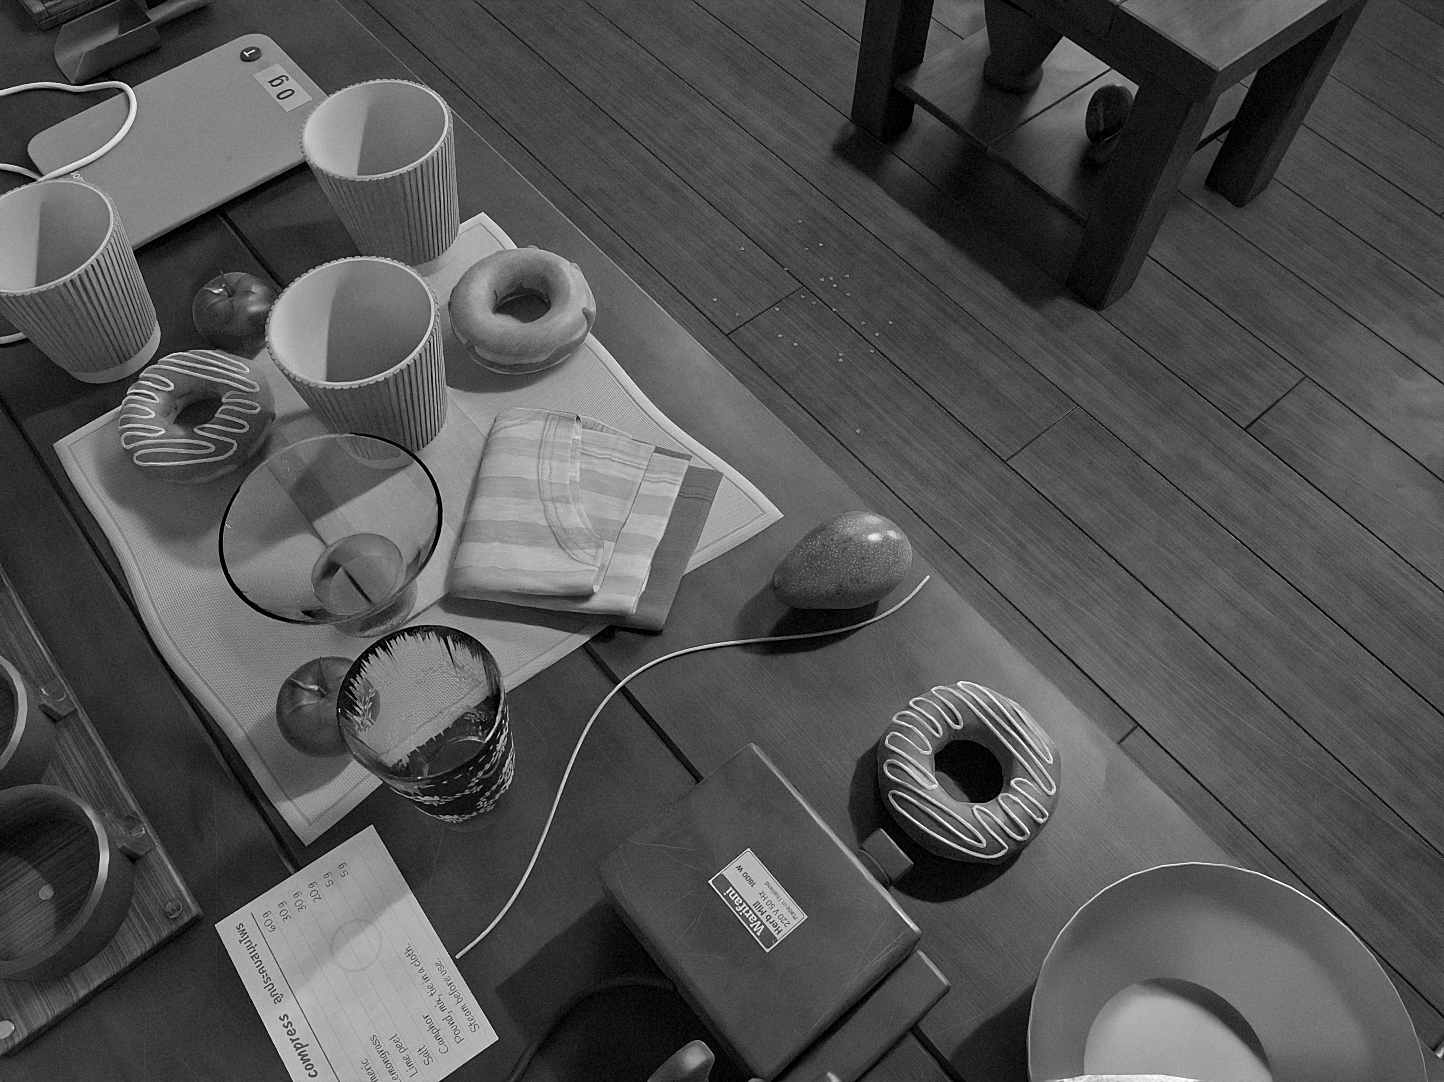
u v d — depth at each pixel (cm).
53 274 78.3
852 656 69.7
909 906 62.4
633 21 226.9
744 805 57.4
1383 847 146.6
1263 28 147.8
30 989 58.3
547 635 70.0
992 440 177.5
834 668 69.3
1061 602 163.9
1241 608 163.7
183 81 92.4
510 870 63.1
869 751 66.8
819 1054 56.2
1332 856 146.0
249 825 64.0
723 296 191.2
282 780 65.3
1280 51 153.3
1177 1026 58.6
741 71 219.7
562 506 72.4
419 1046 58.4
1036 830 61.9
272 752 66.1
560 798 65.1
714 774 58.3
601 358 80.6
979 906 62.4
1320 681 158.2
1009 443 177.3
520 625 70.4
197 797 64.8
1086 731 67.5
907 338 187.3
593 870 63.1
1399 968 139.1
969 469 174.9
